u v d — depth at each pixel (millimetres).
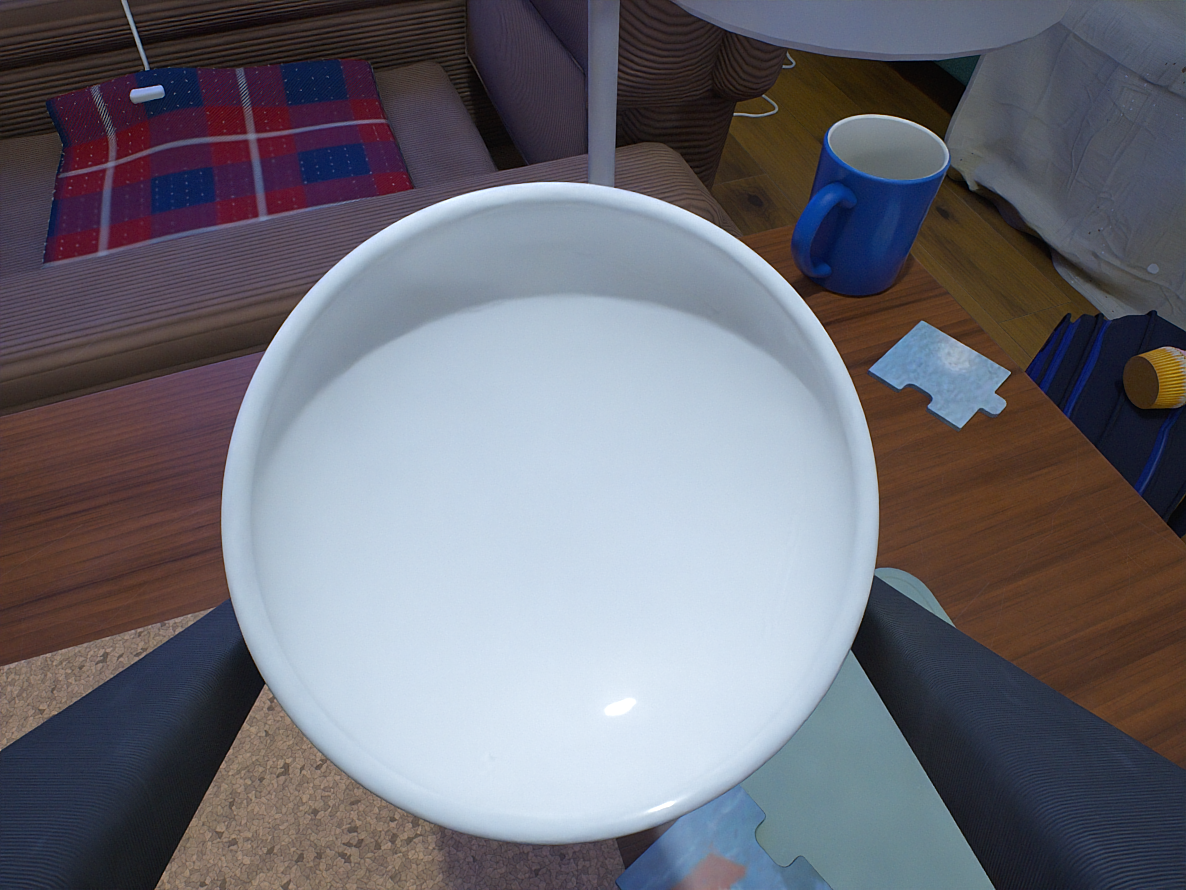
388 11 985
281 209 794
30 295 523
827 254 498
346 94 926
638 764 98
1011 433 445
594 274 106
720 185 1648
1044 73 1411
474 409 108
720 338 108
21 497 414
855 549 98
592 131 411
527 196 95
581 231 102
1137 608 376
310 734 85
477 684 102
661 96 636
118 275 536
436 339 104
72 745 70
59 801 63
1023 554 395
